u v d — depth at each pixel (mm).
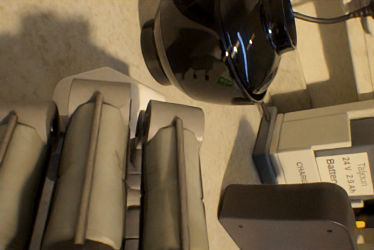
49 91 180
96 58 216
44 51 181
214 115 370
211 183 339
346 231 290
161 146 100
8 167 88
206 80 228
